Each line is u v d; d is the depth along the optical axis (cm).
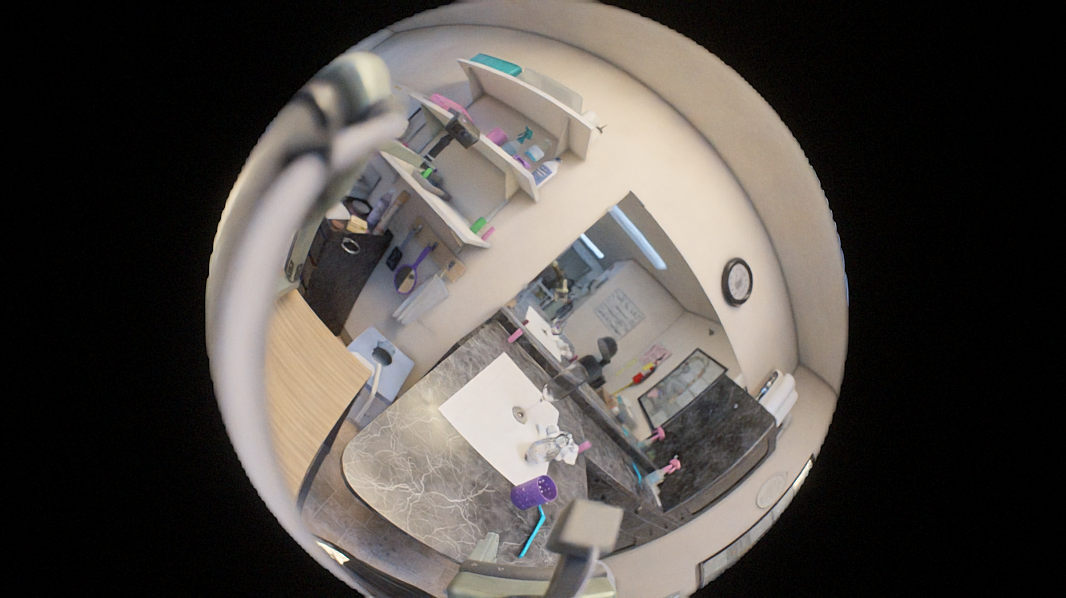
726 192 71.2
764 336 81.4
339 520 42.4
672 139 70.7
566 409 85.7
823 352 38.5
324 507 41.3
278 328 29.7
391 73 73.4
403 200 82.3
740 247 76.0
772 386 75.2
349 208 79.1
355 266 83.8
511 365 77.1
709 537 50.0
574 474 55.5
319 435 26.8
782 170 29.2
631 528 78.4
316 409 29.8
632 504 73.2
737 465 62.7
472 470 34.3
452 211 80.0
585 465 63.7
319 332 41.3
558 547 5.4
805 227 33.3
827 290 27.7
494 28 56.8
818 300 39.9
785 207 42.9
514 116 79.5
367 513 58.4
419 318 106.4
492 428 47.1
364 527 50.3
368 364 83.2
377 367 84.6
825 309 33.0
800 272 52.4
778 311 76.4
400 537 59.8
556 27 44.4
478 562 8.6
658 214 81.3
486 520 27.1
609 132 75.8
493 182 88.3
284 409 22.4
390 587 9.0
